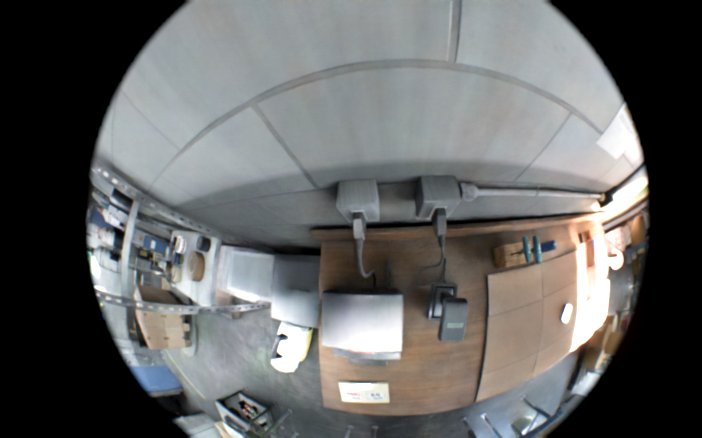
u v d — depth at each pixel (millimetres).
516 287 416
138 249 1768
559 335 255
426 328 445
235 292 917
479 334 397
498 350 345
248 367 1103
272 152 200
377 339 311
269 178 261
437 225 253
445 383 346
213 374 1001
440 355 398
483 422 487
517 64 63
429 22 57
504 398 585
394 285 515
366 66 102
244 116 133
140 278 1587
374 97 133
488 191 265
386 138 187
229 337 1263
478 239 518
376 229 489
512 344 335
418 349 421
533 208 360
